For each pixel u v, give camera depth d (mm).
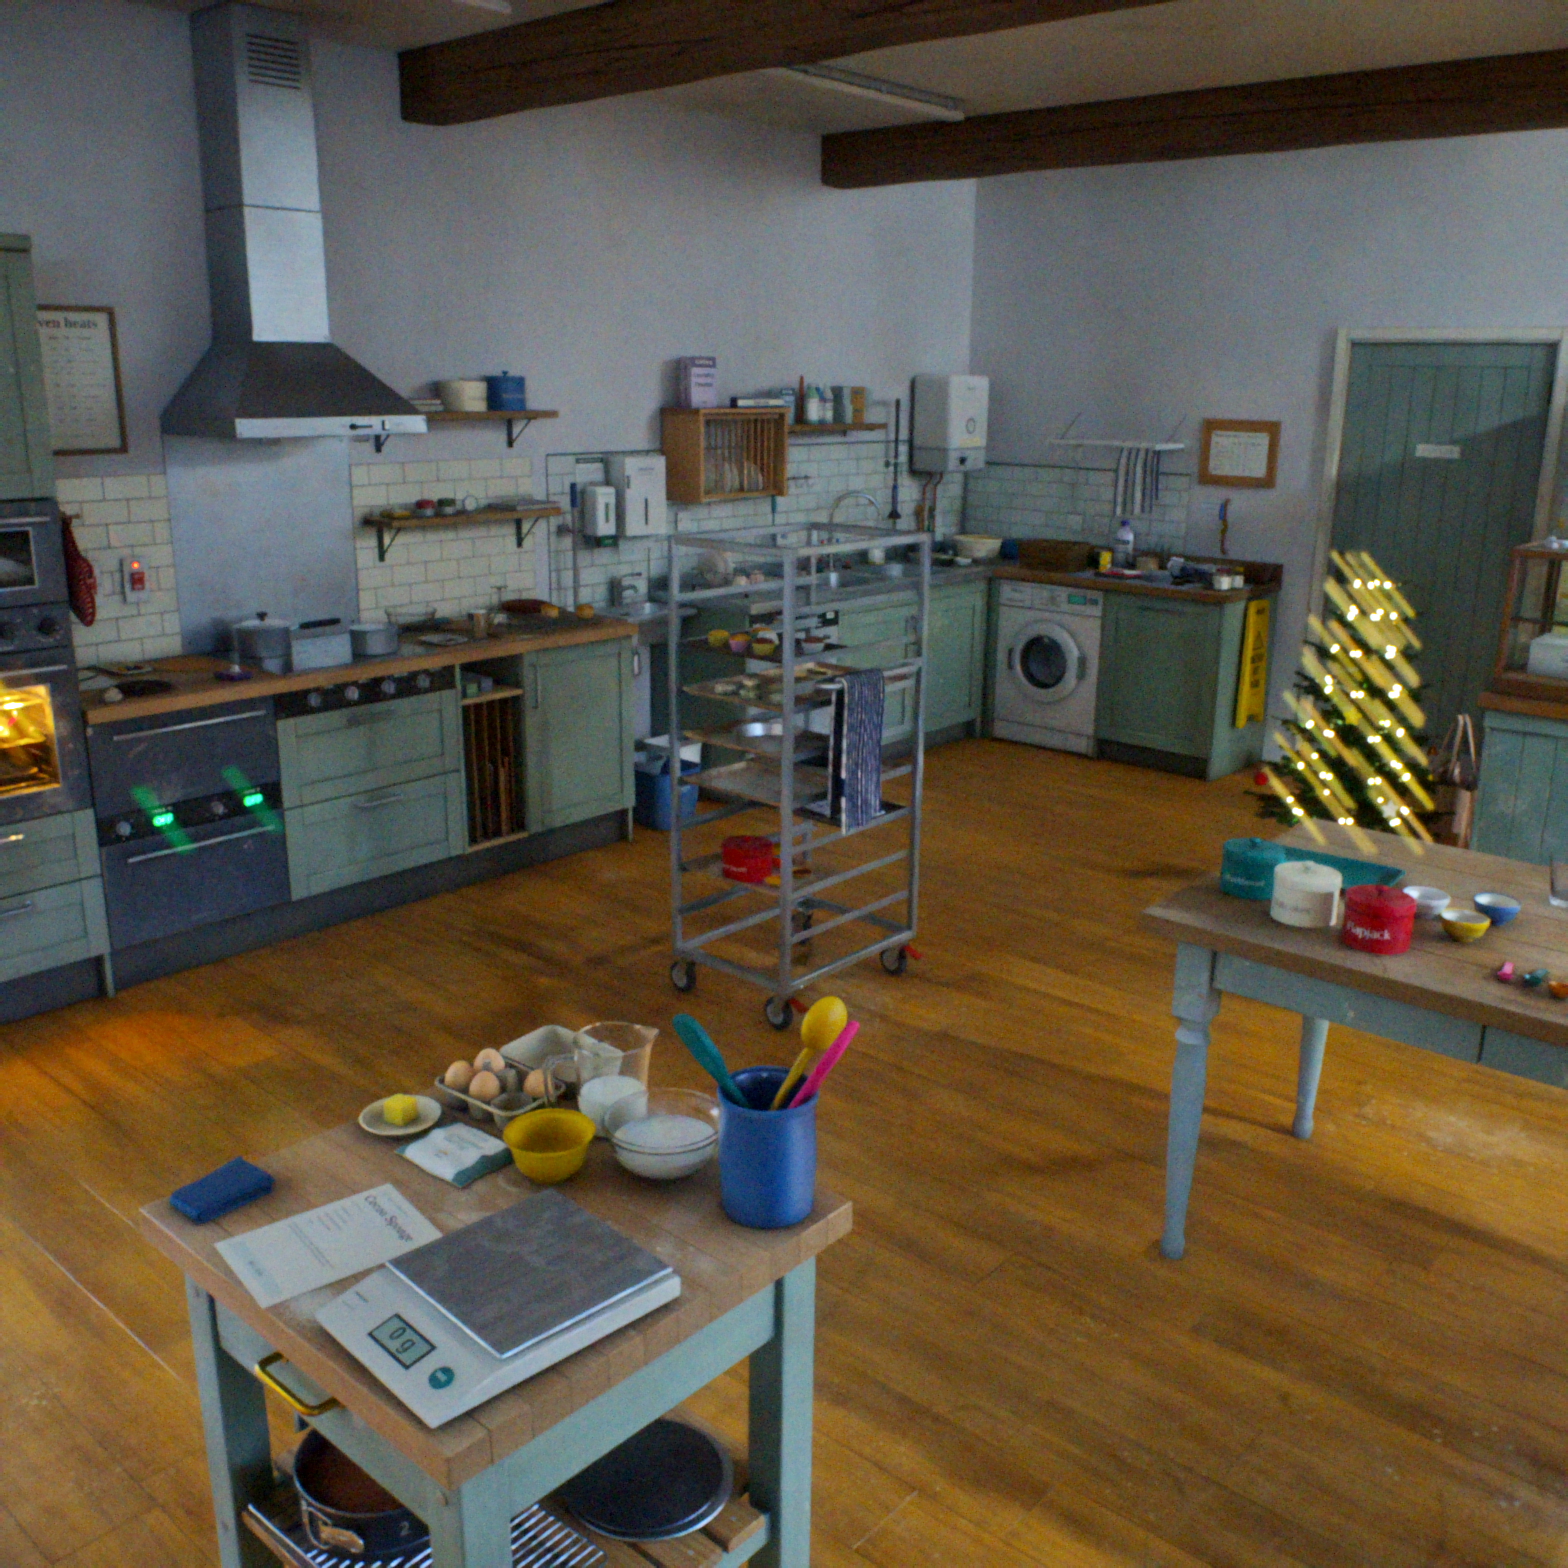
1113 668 7159
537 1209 1615
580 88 4608
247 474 5014
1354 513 6821
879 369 7486
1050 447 7821
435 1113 1884
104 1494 2439
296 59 4596
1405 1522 2413
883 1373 2779
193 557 4924
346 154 5071
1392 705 4882
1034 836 6079
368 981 4549
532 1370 1395
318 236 4766
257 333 4670
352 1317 1458
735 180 6484
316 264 4780
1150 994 4523
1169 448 7184
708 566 6472
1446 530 6561
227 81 4495
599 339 6077
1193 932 2876
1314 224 6677
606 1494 1778
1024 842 5998
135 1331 2864
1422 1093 3901
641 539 6373
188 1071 3944
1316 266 6709
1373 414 6674
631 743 5823
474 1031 4214
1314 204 6659
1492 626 6510
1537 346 6163
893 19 3779
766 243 6704
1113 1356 2833
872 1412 2673
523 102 4850
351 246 5154
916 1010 4392
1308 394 6852
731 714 6361
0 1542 2330
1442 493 6541
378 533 5438
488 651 5167
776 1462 1768
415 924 5026
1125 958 4804
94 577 4657
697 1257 1601
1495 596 6477
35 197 4342
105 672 4668
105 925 4322
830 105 6094
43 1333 2851
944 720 7460
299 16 4576
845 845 5933
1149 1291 3039
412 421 4906
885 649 6985
